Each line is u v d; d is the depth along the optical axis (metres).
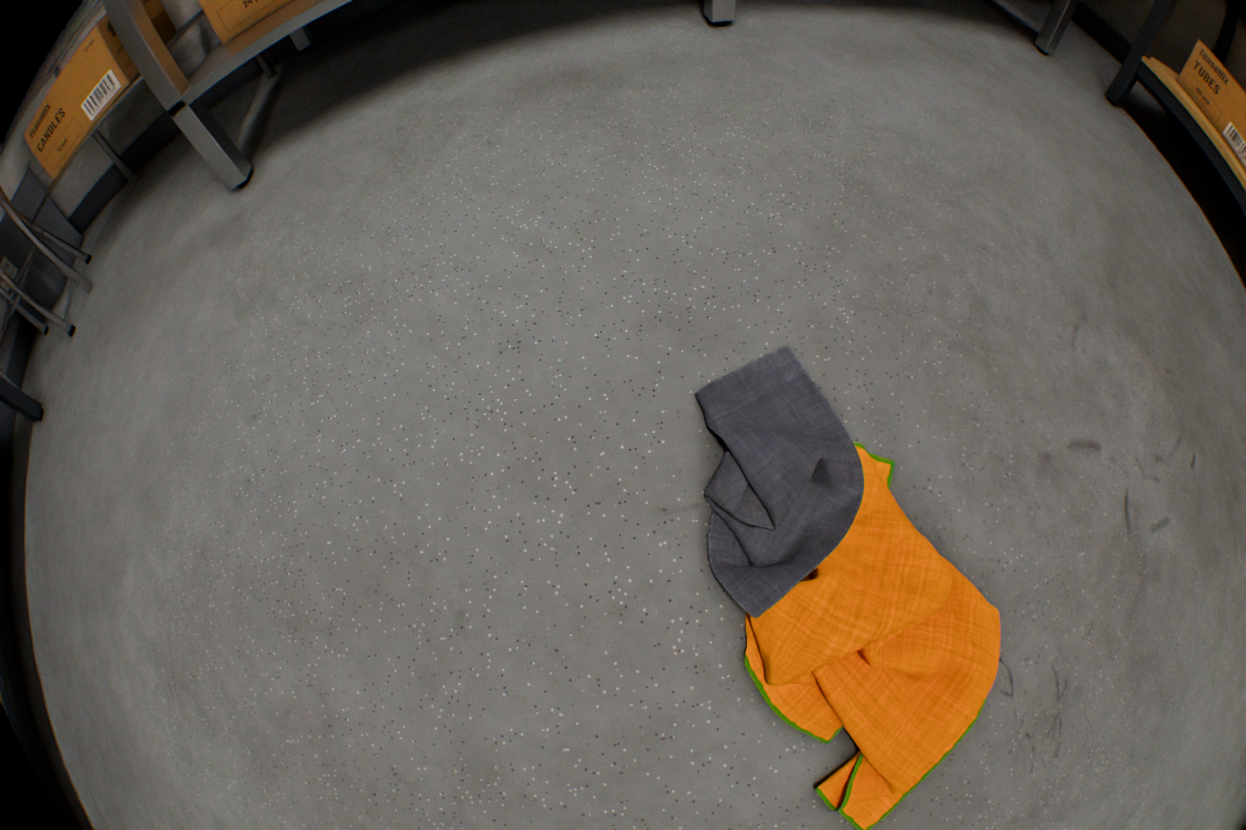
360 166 0.517
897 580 0.305
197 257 0.499
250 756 0.283
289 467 0.381
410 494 0.370
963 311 0.411
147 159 0.689
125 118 0.525
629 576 0.345
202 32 0.510
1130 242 0.452
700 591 0.340
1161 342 0.397
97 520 0.362
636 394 0.392
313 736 0.298
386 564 0.351
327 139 0.553
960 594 0.309
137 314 0.478
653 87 0.533
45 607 0.300
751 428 0.357
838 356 0.397
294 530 0.360
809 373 0.393
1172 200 0.502
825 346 0.401
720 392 0.381
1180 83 0.408
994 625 0.294
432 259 0.449
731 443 0.349
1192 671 0.260
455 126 0.527
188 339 0.445
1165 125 0.628
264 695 0.307
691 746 0.302
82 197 0.578
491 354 0.409
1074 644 0.300
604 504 0.363
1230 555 0.295
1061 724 0.276
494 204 0.470
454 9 0.687
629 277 0.430
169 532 0.359
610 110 0.518
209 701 0.299
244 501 0.370
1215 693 0.236
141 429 0.405
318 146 0.550
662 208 0.457
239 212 0.520
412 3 0.737
